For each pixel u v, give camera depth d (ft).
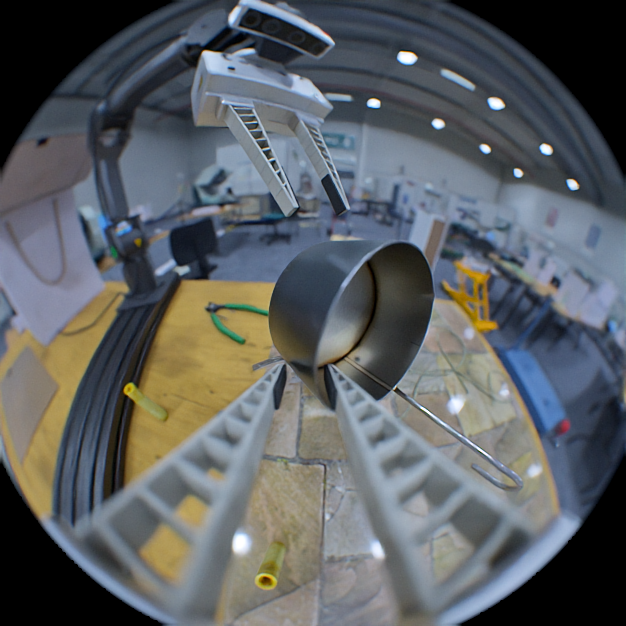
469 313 5.473
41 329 0.499
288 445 0.575
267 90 0.218
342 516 0.368
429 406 0.698
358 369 0.452
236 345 0.951
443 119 20.126
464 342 1.046
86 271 1.061
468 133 20.328
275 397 0.210
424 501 0.369
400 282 0.405
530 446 0.374
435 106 16.694
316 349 0.200
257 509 0.372
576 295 2.006
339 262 0.222
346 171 35.935
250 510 0.365
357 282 0.449
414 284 0.371
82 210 1.632
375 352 0.469
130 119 0.327
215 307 1.148
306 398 0.742
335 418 0.673
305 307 0.230
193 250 3.246
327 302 0.199
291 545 0.279
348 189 39.653
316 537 0.307
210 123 0.256
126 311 0.899
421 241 5.964
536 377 2.521
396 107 22.629
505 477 0.321
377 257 0.393
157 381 0.697
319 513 0.378
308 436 0.609
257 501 0.395
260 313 1.153
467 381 0.789
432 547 0.208
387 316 0.477
